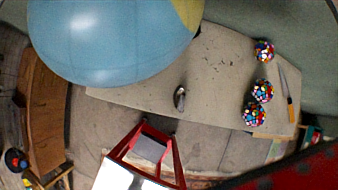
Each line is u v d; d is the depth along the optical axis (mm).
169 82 345
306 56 237
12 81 486
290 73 348
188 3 76
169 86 345
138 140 947
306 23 125
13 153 367
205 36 344
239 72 346
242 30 330
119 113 1264
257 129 348
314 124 976
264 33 286
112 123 1265
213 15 312
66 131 1262
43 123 731
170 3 67
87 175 1269
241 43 345
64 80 982
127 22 63
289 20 166
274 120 349
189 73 345
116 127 1265
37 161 582
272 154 1277
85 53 68
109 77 100
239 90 347
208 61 345
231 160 1277
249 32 322
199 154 1273
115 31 64
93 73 88
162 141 1032
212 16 319
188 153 1272
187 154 1272
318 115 914
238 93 347
